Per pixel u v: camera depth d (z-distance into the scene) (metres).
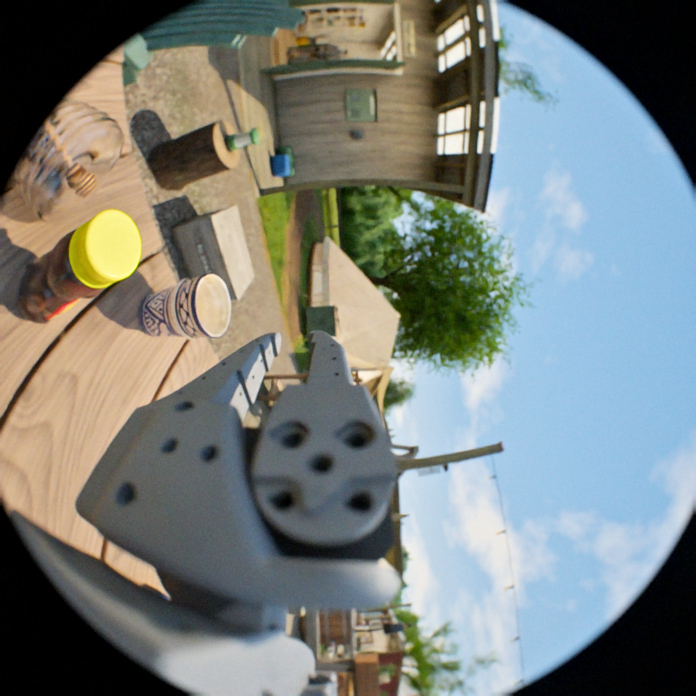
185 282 0.212
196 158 0.708
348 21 1.728
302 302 4.995
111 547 0.092
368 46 2.816
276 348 0.100
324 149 2.861
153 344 0.239
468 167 2.021
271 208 2.694
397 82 1.968
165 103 0.520
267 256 2.676
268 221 2.616
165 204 0.852
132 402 0.192
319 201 8.781
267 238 2.657
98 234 0.057
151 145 0.590
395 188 12.127
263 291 2.573
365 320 6.956
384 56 2.867
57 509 0.054
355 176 3.234
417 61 1.624
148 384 0.224
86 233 0.050
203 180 1.150
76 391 0.114
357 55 3.084
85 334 0.129
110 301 0.162
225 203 1.521
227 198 1.539
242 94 1.252
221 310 0.274
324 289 5.596
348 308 6.273
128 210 0.163
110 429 0.151
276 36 1.314
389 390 27.096
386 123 2.538
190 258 1.089
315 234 7.459
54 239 0.075
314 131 2.617
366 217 40.222
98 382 0.144
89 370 0.133
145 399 0.215
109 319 0.163
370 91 2.104
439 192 3.276
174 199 0.915
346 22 1.769
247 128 1.588
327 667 0.498
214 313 0.274
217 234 1.021
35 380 0.068
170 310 0.201
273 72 1.567
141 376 0.213
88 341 0.134
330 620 1.829
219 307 0.274
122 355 0.183
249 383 0.076
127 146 0.121
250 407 2.056
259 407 2.278
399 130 2.619
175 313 0.202
